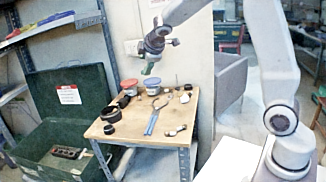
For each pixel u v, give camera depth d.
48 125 1.344
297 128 0.337
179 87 1.005
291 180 0.352
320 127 1.516
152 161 1.086
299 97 2.301
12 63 1.295
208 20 0.810
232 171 0.661
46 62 1.195
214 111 1.656
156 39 0.475
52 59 1.167
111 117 0.787
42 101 1.305
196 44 0.894
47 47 1.120
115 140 0.721
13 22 1.012
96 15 0.825
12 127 1.869
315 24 3.217
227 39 3.789
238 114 2.173
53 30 1.034
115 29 0.949
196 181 0.651
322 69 2.595
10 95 1.145
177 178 0.955
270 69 0.312
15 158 1.020
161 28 0.423
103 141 0.766
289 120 0.315
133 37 0.953
